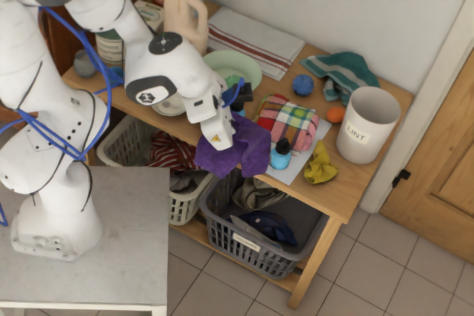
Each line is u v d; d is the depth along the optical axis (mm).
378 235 2062
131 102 1475
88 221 1287
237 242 1795
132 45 1203
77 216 1239
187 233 1949
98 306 1322
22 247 1331
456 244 1991
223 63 1542
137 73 1156
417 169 1818
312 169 1358
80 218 1252
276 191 1865
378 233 2066
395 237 2064
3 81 907
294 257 1673
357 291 1951
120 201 1419
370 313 1917
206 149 1423
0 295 1281
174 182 1924
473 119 1540
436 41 1410
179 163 1908
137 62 1162
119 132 1860
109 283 1317
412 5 1363
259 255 1787
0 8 832
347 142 1391
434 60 1448
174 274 1927
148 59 1128
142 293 1312
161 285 1324
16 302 1298
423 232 2041
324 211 1379
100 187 1434
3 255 1328
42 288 1298
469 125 1564
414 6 1362
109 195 1425
